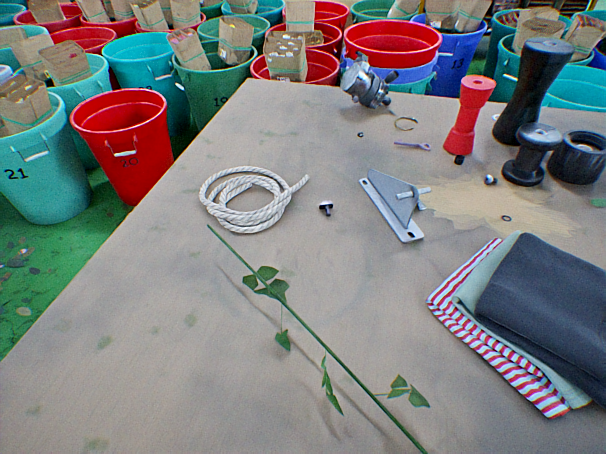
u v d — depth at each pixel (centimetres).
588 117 94.5
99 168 214.8
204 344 53.2
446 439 44.0
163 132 174.0
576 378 46.3
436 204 72.8
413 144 86.1
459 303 54.5
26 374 50.6
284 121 96.5
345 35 178.0
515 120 83.3
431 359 50.9
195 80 191.9
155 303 58.2
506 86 205.2
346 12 248.5
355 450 43.4
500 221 69.1
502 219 69.4
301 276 61.3
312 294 58.7
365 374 49.6
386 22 192.5
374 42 197.6
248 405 47.2
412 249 64.8
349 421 45.6
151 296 59.1
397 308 56.6
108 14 264.5
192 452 43.6
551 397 46.0
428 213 71.1
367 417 45.9
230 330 54.6
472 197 74.0
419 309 56.4
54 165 166.1
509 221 69.0
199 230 69.3
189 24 236.4
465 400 47.0
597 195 73.6
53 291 154.5
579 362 46.3
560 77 185.3
